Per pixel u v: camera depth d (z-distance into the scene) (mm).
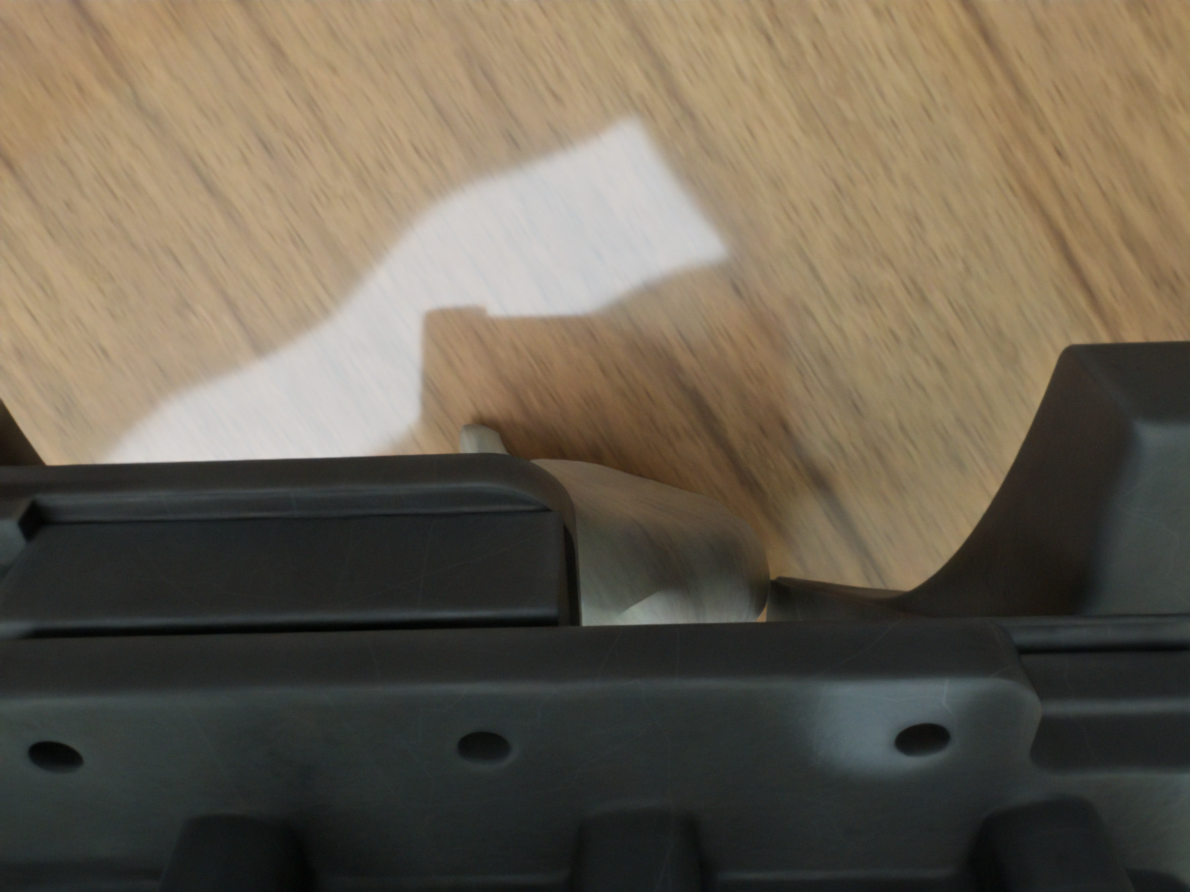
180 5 192
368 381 201
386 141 194
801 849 51
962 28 189
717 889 52
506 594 50
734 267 196
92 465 58
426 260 197
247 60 193
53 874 53
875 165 193
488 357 200
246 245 198
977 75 190
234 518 56
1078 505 65
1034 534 72
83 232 198
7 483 57
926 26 189
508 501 55
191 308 200
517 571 51
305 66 193
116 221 198
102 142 196
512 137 194
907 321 197
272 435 203
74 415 204
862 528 203
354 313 199
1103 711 50
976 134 191
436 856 52
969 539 84
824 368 198
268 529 55
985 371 198
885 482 201
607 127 193
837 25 189
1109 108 190
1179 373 62
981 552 82
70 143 196
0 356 202
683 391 200
